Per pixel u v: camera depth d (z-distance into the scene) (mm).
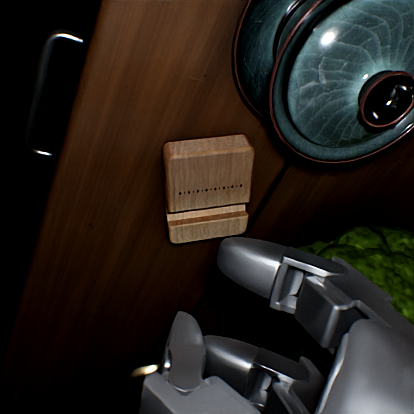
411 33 200
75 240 328
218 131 294
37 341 394
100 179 298
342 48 197
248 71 256
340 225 386
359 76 203
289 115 225
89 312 384
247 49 248
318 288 180
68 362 425
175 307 408
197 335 180
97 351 424
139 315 403
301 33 202
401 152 346
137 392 451
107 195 308
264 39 249
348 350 141
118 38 241
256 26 242
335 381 134
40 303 363
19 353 399
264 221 361
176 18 241
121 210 319
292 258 194
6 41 1080
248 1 227
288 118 227
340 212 375
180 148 283
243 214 327
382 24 195
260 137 305
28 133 382
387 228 366
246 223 330
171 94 270
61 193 298
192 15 242
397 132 248
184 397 143
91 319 391
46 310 370
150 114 275
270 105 215
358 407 120
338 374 135
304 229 378
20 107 1193
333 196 360
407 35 199
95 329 402
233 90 277
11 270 1565
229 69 268
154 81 262
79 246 332
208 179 294
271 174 329
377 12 193
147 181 308
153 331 424
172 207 303
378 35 196
